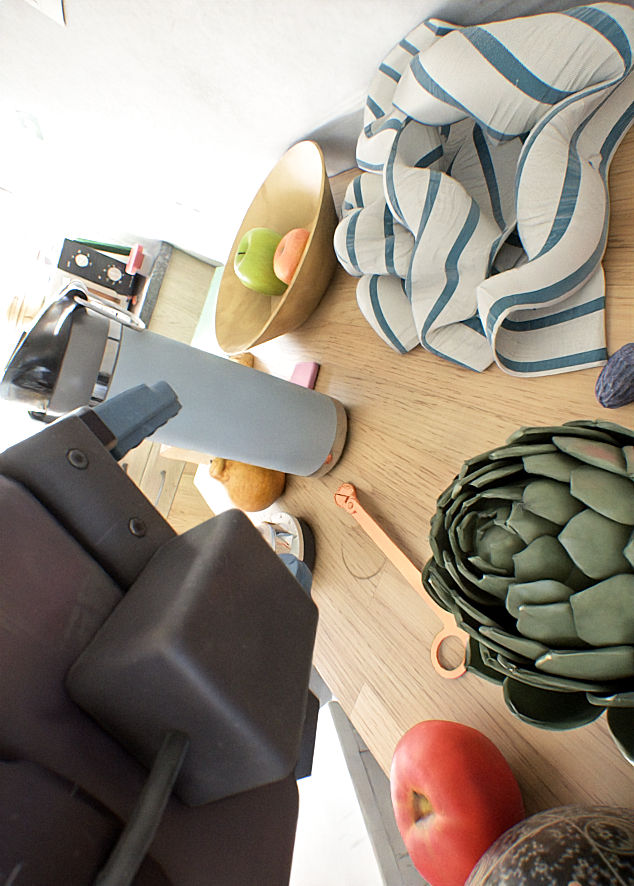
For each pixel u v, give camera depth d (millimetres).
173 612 62
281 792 90
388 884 294
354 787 331
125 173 897
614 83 219
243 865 75
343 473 401
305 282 450
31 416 302
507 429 276
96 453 92
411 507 326
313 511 425
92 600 74
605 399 217
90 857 50
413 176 277
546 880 127
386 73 355
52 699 62
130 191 1022
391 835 320
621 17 213
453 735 213
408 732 229
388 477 353
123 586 84
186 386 316
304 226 573
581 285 242
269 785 88
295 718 71
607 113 250
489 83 248
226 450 354
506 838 152
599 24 216
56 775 58
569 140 237
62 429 87
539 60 232
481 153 337
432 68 270
